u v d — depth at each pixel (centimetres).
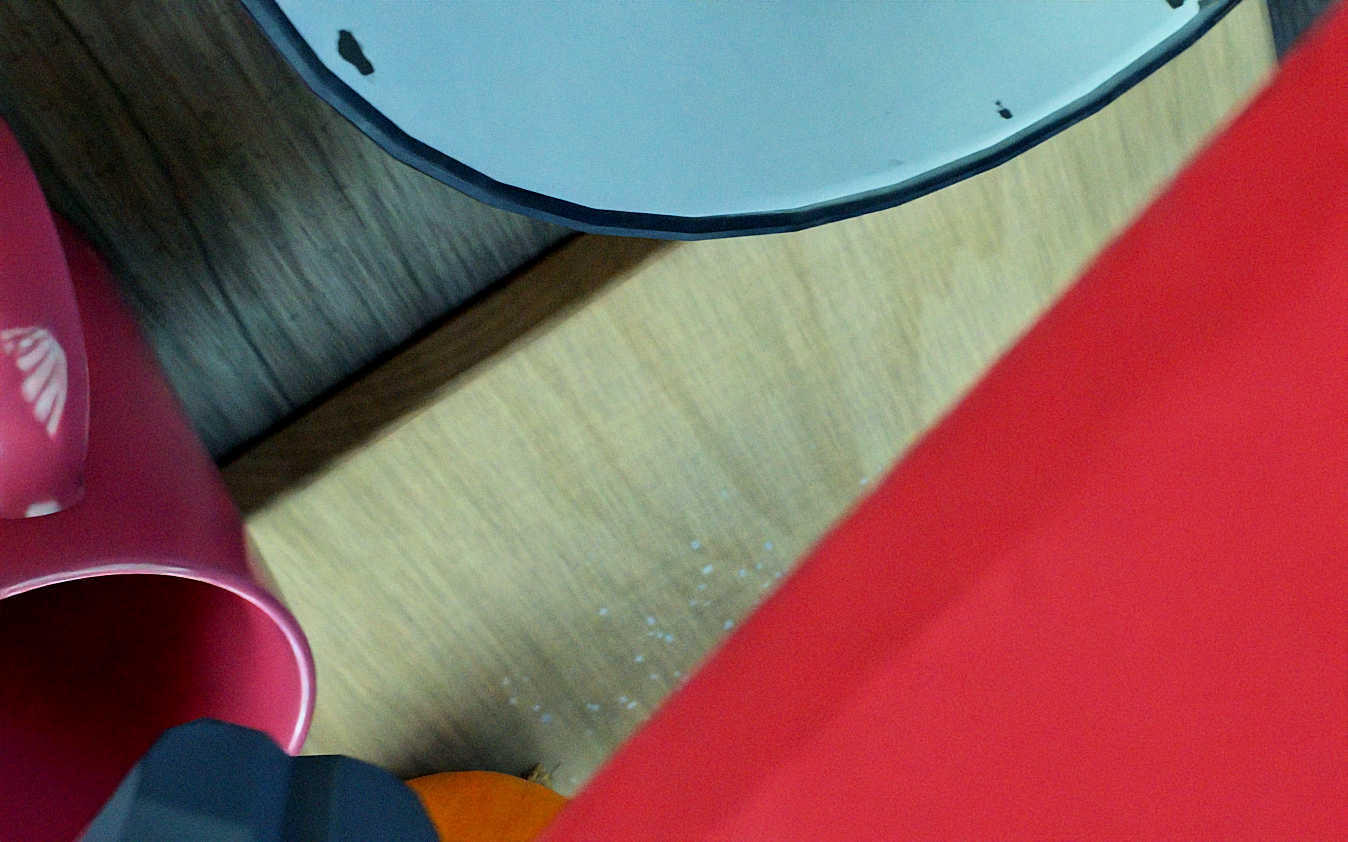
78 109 40.6
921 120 39.4
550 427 48.1
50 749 40.9
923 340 51.7
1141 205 52.2
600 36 37.7
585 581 51.8
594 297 46.5
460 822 49.6
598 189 36.4
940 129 39.4
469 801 50.2
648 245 46.7
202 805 12.8
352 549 47.7
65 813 40.0
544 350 46.5
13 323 32.8
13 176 33.7
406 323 47.3
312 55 32.0
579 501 50.0
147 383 38.4
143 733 40.7
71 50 39.8
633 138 37.2
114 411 36.8
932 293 50.8
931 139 39.3
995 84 39.7
